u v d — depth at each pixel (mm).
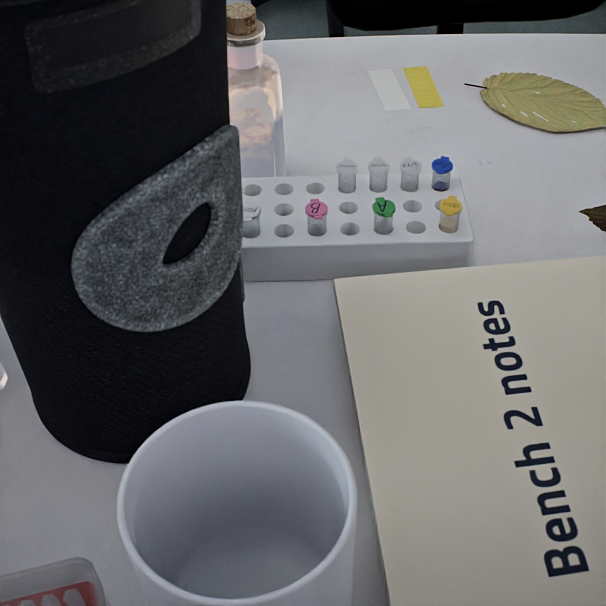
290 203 528
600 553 363
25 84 273
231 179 364
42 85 273
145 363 385
